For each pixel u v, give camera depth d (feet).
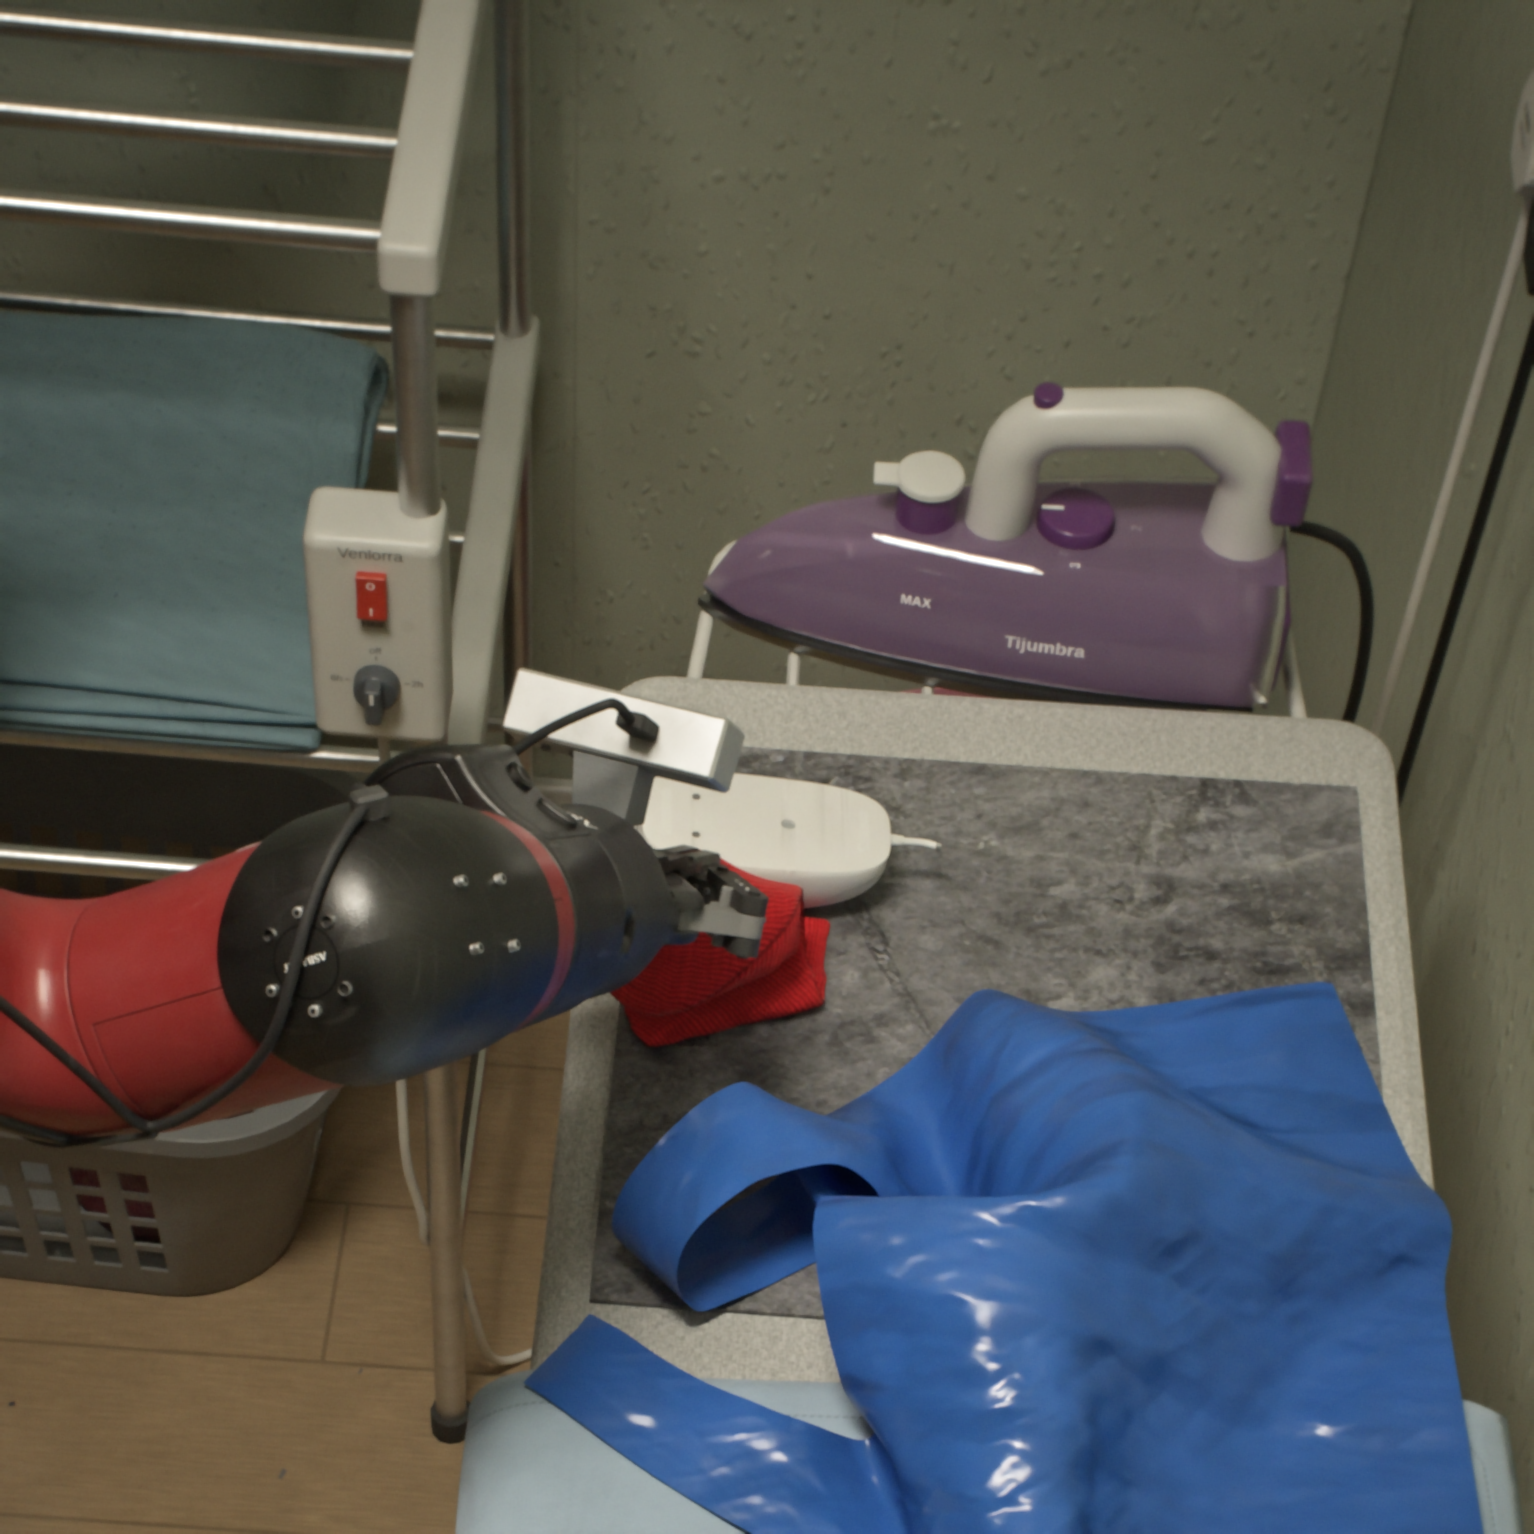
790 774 5.218
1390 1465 4.420
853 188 7.594
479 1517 4.347
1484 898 5.759
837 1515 4.330
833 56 7.356
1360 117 7.400
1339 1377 4.512
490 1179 8.440
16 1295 8.156
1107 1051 4.606
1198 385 7.939
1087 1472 4.217
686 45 7.358
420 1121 8.551
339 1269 8.242
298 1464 7.875
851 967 4.966
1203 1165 4.450
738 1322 4.555
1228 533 5.307
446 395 8.088
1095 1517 4.222
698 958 4.730
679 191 7.627
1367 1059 4.887
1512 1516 4.424
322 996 3.633
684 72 7.406
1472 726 5.970
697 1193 4.448
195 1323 8.122
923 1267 4.266
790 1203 4.672
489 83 7.457
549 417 8.116
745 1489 4.347
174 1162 7.600
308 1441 7.917
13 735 6.764
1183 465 8.114
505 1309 8.184
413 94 5.630
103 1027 3.766
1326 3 7.207
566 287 7.836
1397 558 6.815
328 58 5.736
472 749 4.022
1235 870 5.120
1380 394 7.172
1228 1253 4.454
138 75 7.505
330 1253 8.272
